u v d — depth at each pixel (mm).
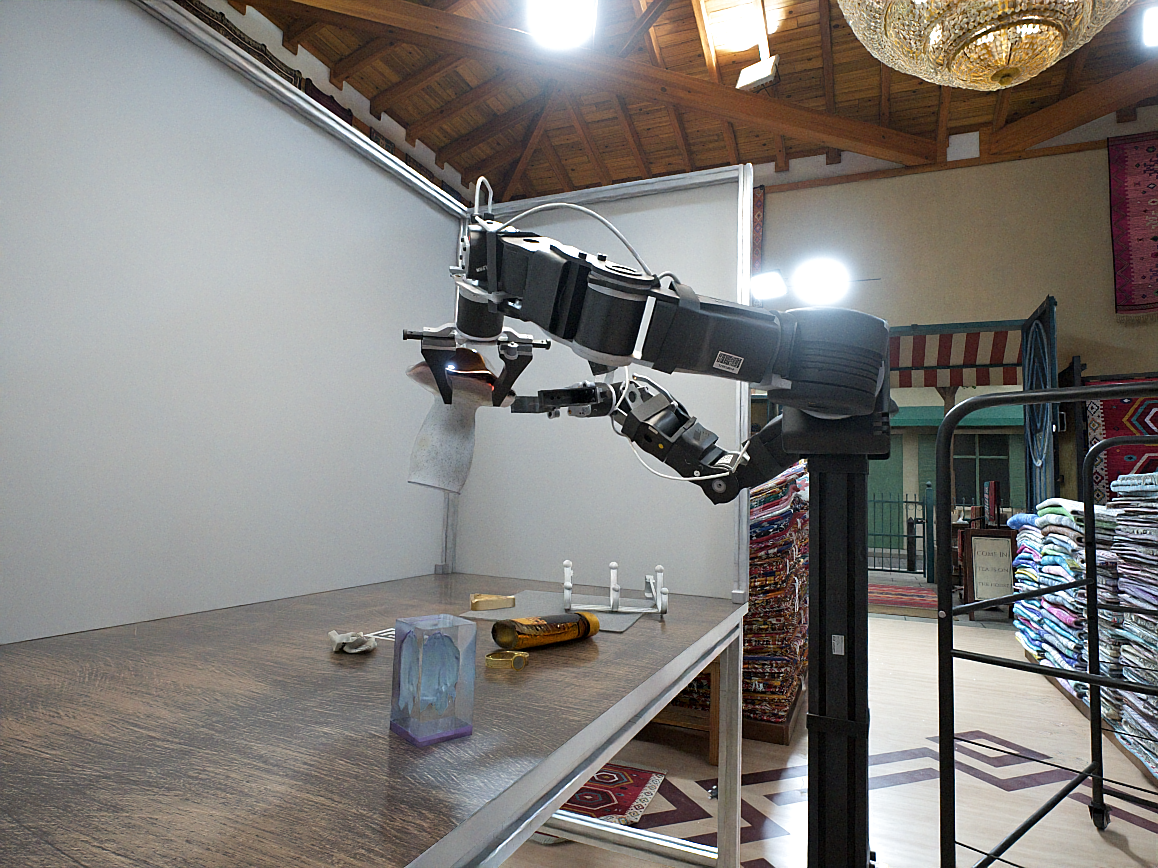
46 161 1012
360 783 560
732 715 1537
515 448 1895
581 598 1533
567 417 1839
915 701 3519
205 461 1252
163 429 1178
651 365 626
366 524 1645
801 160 6617
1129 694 2681
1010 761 2737
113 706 722
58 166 1027
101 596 1081
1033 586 4245
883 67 5513
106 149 1092
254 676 851
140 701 741
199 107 1244
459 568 1931
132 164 1131
